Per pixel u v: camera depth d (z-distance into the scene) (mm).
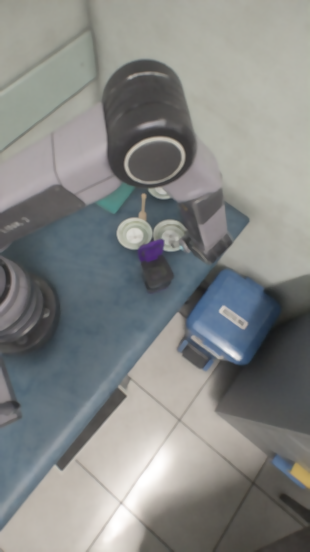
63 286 773
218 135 767
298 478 864
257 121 670
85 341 733
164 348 1435
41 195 292
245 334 1051
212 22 577
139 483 1250
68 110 888
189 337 1293
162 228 832
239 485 1268
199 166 299
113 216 848
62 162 272
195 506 1235
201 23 591
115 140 242
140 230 829
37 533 1176
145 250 692
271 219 870
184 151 259
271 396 828
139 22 674
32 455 648
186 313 1497
